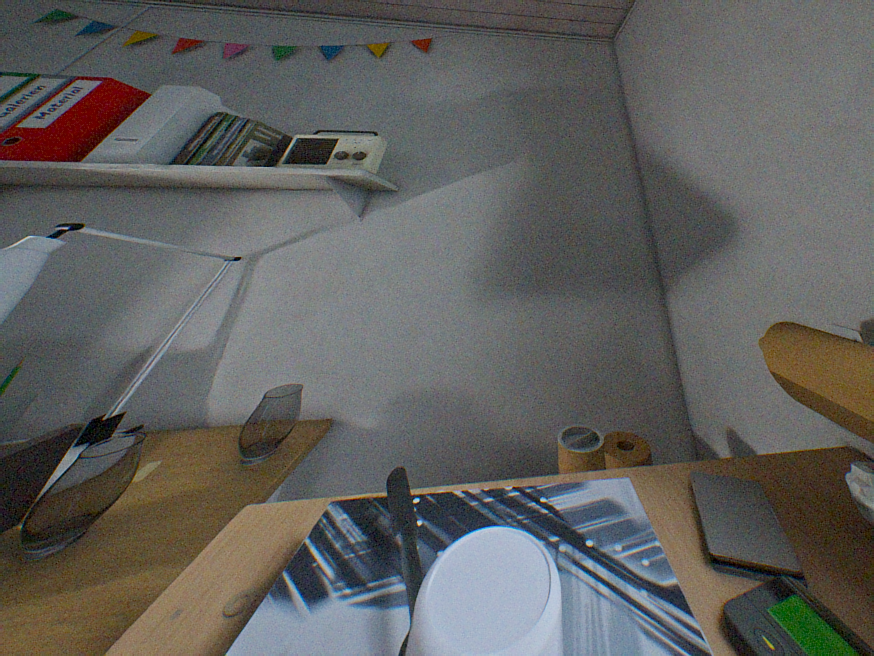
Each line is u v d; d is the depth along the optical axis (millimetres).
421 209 968
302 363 718
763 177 594
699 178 791
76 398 641
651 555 237
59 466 499
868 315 407
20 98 749
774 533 279
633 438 649
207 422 644
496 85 1331
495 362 764
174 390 666
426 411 696
